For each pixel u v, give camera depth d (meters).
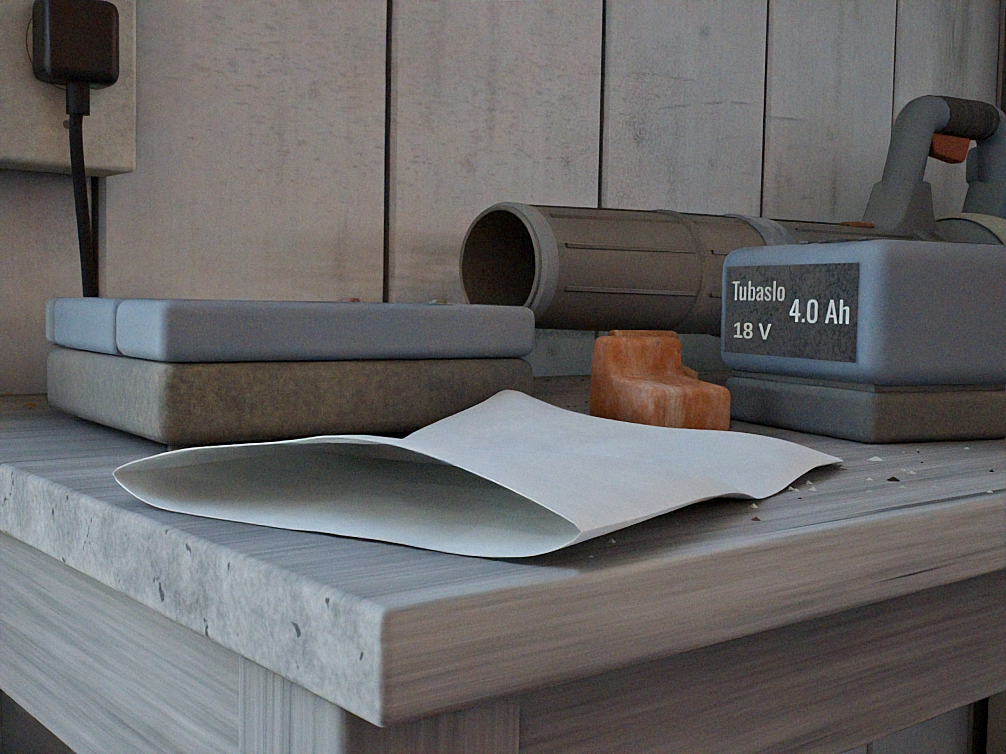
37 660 0.375
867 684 0.342
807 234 0.765
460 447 0.281
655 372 0.481
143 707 0.311
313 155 0.704
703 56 0.917
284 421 0.401
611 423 0.401
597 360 0.484
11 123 0.556
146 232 0.642
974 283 0.458
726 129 0.939
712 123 0.928
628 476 0.272
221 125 0.666
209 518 0.277
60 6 0.543
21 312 0.603
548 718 0.262
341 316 0.411
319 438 0.263
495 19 0.785
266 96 0.682
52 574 0.362
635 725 0.280
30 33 0.558
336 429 0.414
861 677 0.340
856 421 0.455
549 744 0.263
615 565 0.236
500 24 0.788
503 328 0.452
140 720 0.312
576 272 0.617
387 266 0.748
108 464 0.360
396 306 0.426
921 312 0.448
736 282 0.521
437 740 0.232
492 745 0.242
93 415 0.436
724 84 0.934
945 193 1.149
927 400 0.458
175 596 0.262
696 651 0.293
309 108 0.701
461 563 0.235
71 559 0.312
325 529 0.261
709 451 0.359
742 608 0.259
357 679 0.205
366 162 0.728
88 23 0.552
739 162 0.952
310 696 0.228
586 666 0.229
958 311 0.456
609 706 0.274
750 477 0.339
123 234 0.634
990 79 1.190
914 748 1.175
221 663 0.275
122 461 0.367
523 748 0.258
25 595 0.383
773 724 0.314
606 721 0.274
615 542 0.258
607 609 0.232
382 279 0.742
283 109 0.690
